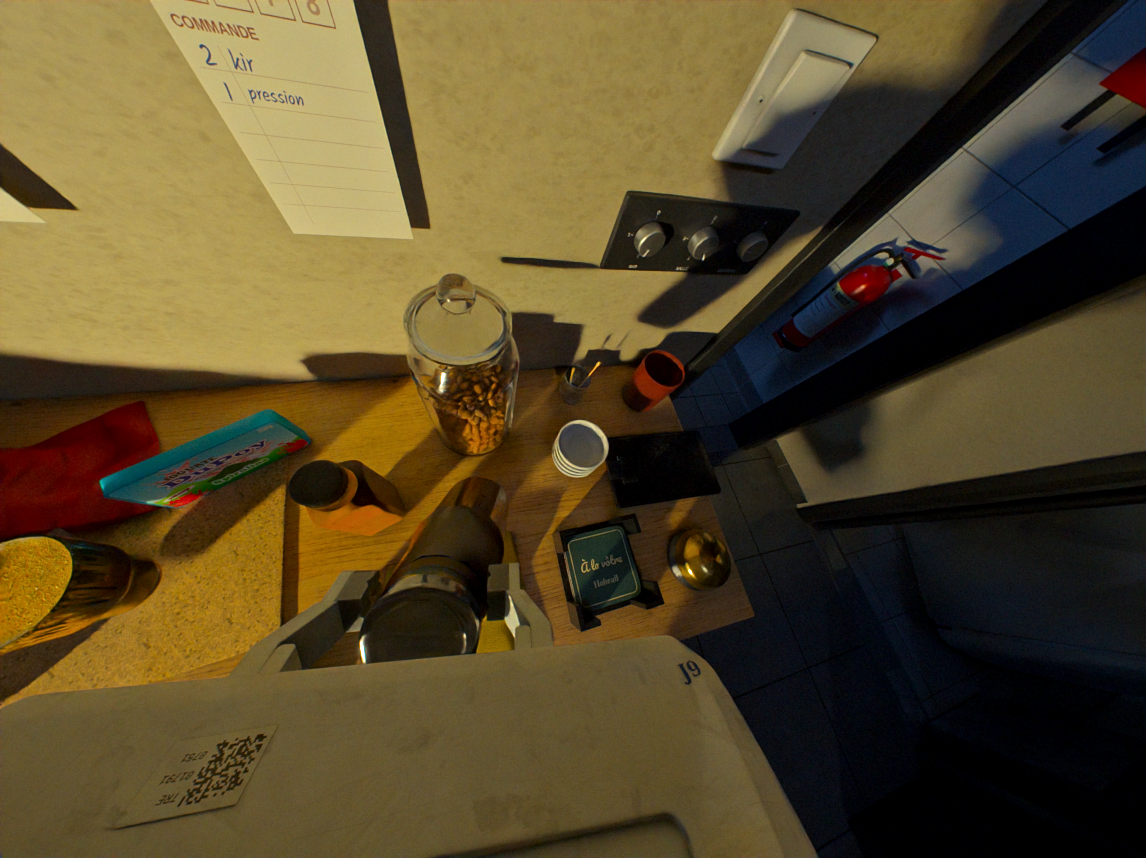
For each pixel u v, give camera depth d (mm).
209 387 415
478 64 191
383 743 70
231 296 301
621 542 412
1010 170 856
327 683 81
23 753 64
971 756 1100
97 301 279
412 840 58
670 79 215
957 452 1011
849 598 1405
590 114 224
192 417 391
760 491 1560
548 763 69
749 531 1452
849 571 1464
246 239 257
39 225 221
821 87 221
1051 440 839
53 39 153
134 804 59
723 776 68
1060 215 790
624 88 214
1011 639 1191
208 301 301
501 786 65
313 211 234
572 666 89
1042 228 818
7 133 178
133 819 57
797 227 356
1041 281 726
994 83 240
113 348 329
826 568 1448
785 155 269
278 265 282
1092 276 664
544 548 405
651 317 460
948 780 1098
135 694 75
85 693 75
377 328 376
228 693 77
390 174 222
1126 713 1347
